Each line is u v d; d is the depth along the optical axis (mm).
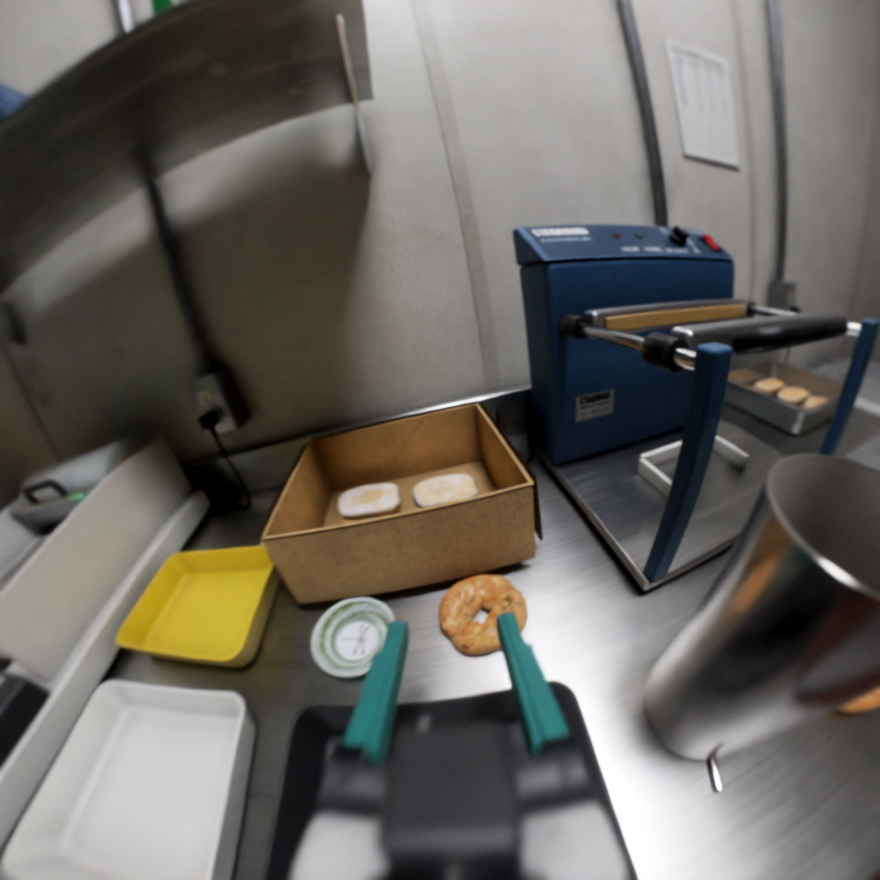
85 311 412
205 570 396
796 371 491
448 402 592
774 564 76
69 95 113
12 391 430
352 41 201
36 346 408
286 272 467
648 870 70
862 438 297
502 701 187
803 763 77
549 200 456
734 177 423
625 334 244
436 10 275
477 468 534
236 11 122
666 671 149
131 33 99
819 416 357
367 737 83
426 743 58
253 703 222
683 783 106
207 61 162
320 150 383
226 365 520
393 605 327
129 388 501
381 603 307
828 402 336
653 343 202
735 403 515
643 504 344
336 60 226
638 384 413
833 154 361
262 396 556
